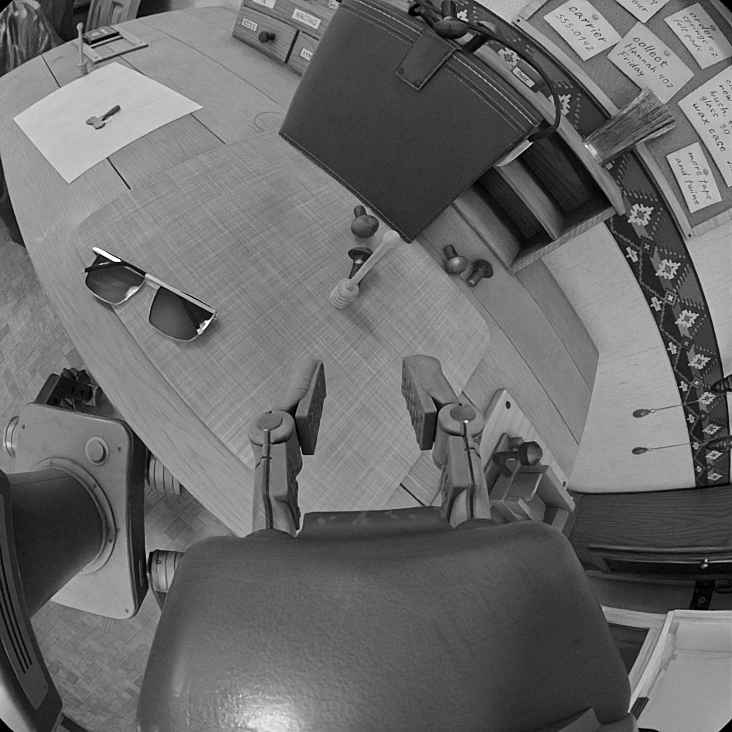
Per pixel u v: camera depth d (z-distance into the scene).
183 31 0.301
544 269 0.521
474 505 0.056
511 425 0.344
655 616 0.375
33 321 0.628
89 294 0.192
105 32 0.197
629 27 0.122
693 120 0.159
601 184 0.260
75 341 0.180
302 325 0.273
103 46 0.211
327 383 0.270
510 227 0.486
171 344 0.218
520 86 0.235
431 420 0.081
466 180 0.258
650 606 0.823
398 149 0.268
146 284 0.215
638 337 0.476
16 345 0.580
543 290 0.494
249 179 0.285
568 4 0.151
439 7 0.267
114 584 0.311
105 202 0.209
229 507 0.210
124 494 0.371
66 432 0.344
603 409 0.648
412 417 0.095
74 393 0.540
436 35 0.154
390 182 0.303
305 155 0.327
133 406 0.195
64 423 0.345
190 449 0.209
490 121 0.201
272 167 0.302
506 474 0.277
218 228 0.257
